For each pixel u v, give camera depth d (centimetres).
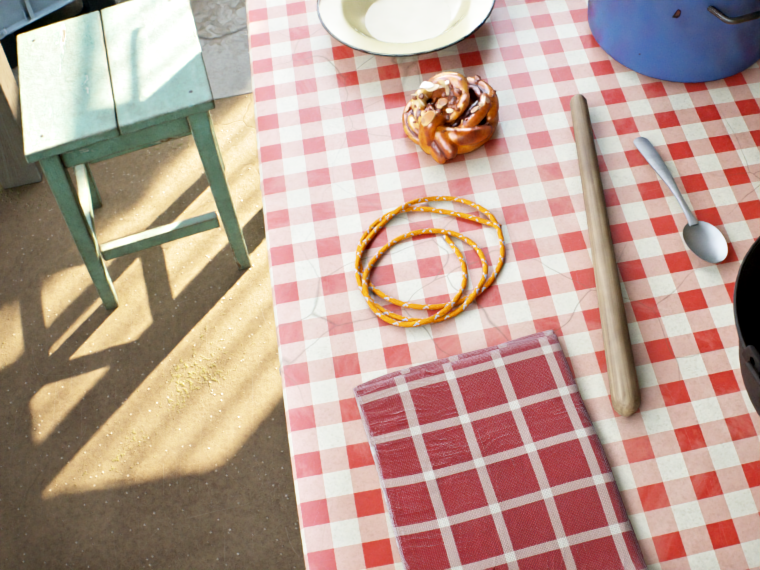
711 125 130.3
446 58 137.2
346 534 99.4
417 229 120.8
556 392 107.6
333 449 104.7
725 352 111.3
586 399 108.1
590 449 103.9
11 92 211.8
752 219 121.7
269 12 143.1
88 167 214.3
